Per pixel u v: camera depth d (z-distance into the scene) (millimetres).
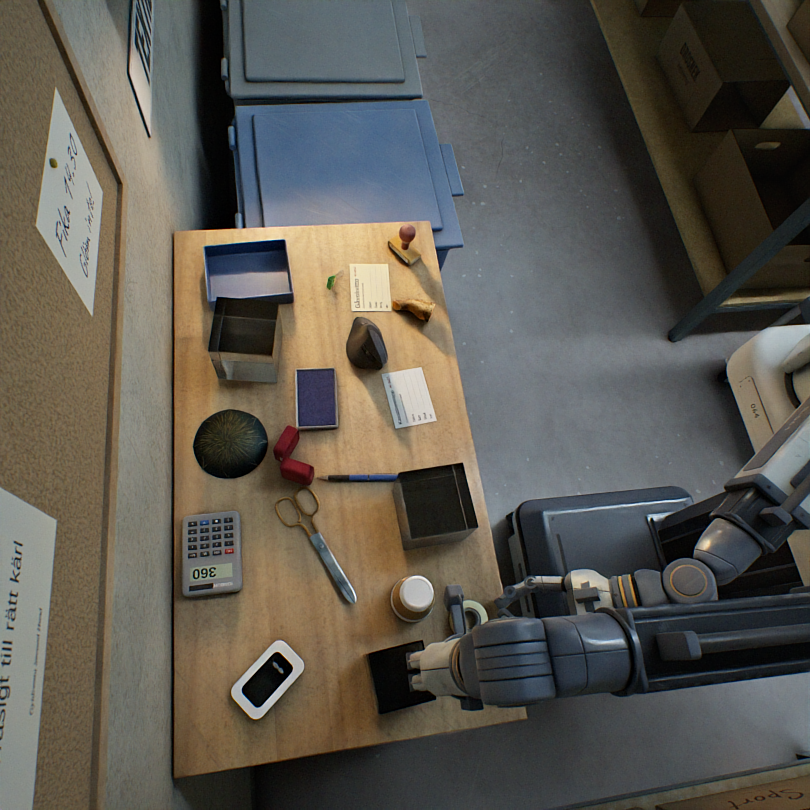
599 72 2847
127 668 657
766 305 2116
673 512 1734
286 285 1095
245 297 1040
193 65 1624
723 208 2124
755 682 1834
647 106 2423
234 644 857
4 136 449
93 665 531
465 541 950
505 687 484
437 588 917
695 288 2403
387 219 1337
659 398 2188
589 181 2569
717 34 2282
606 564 1661
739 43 2274
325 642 871
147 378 851
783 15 1661
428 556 935
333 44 1537
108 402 634
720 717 1784
